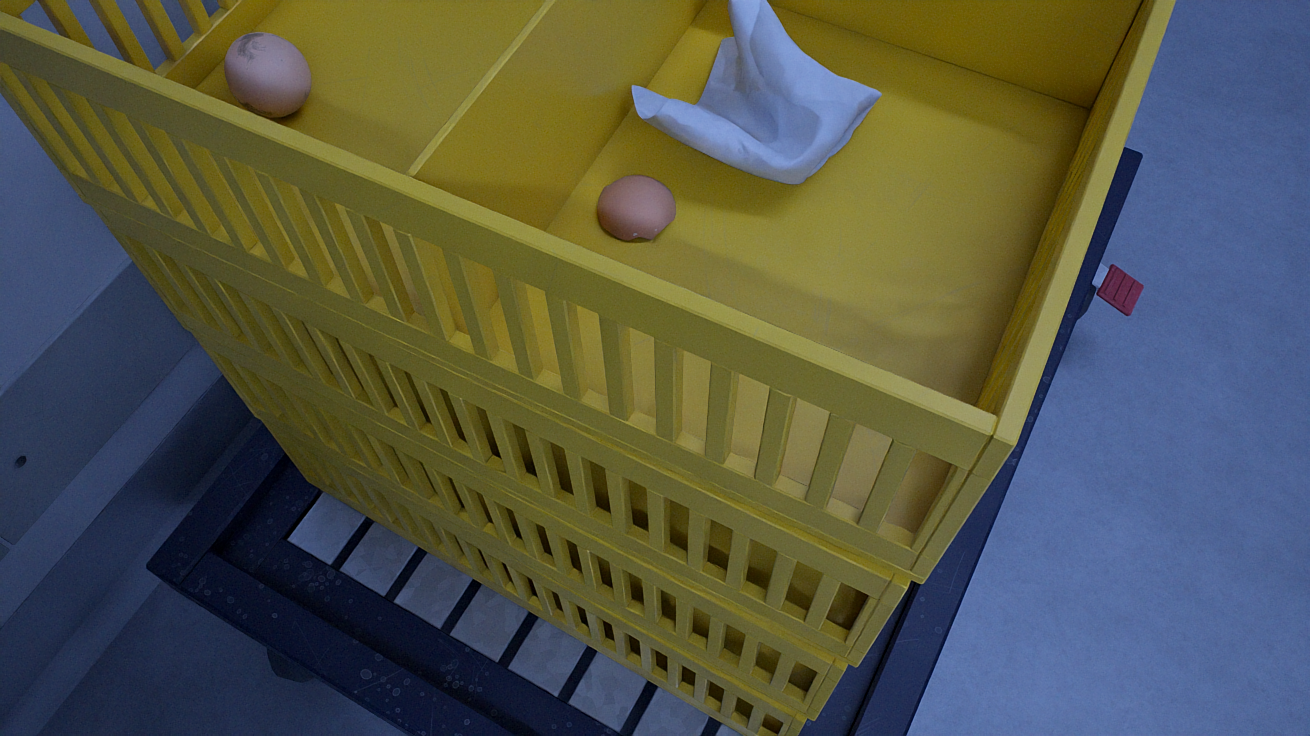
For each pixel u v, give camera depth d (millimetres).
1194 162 1355
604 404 451
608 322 380
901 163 548
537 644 844
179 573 858
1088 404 1174
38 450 881
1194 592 1060
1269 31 1479
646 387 481
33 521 911
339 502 910
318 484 903
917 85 577
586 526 589
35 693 1010
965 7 550
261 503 910
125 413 959
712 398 390
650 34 552
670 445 444
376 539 892
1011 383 331
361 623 854
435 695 805
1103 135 391
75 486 950
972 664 1027
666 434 437
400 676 813
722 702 751
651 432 444
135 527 1048
